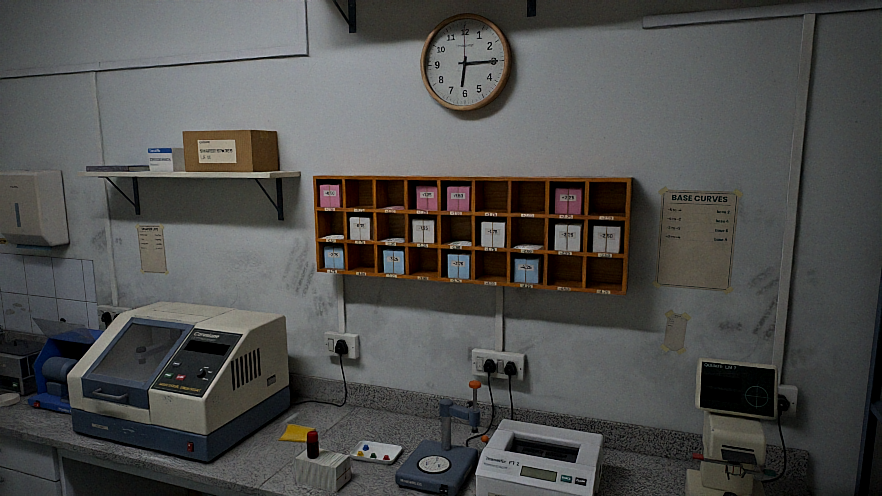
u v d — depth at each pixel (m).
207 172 2.138
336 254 2.123
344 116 2.112
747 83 1.642
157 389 1.870
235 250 2.385
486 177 1.847
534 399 2.019
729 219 1.712
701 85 1.684
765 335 1.726
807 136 1.611
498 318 2.005
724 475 1.541
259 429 2.080
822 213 1.626
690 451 1.835
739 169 1.683
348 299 2.227
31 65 2.638
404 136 2.040
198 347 1.969
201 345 1.973
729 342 1.765
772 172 1.654
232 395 1.920
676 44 1.691
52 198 2.630
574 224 1.812
